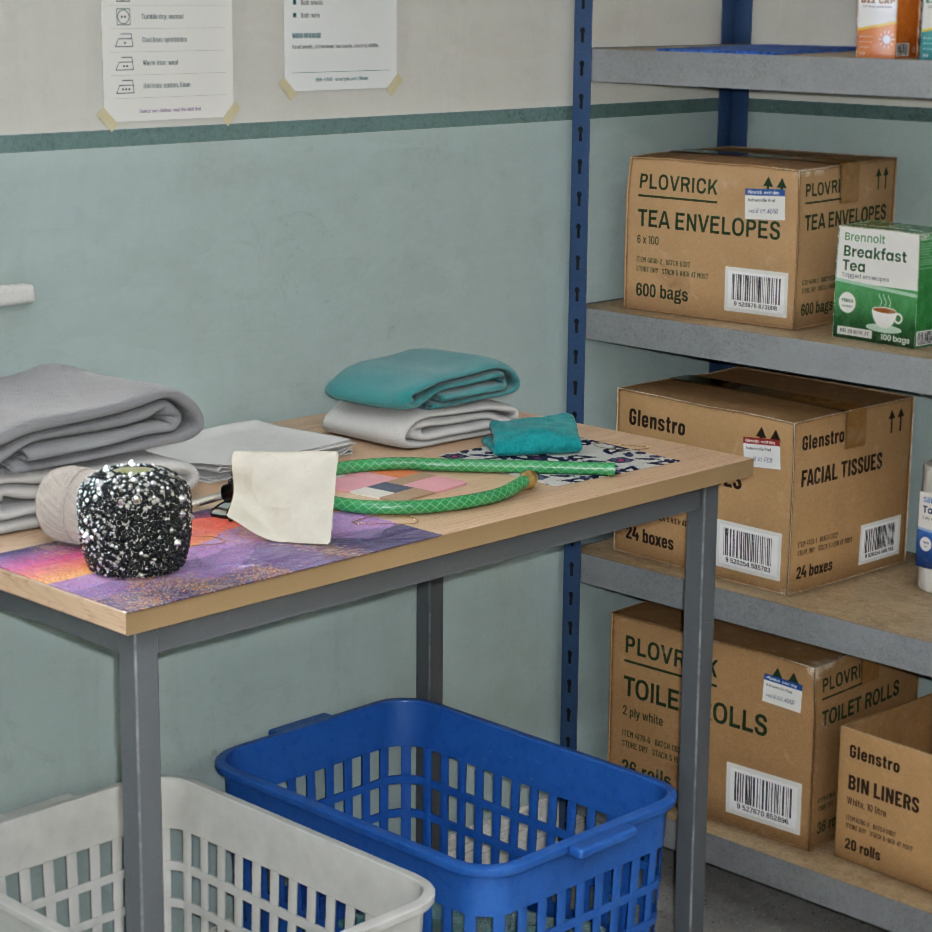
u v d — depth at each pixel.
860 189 3.216
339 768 3.186
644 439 2.858
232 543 2.312
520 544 2.511
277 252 2.933
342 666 3.155
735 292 3.199
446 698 3.330
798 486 3.166
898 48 2.935
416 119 3.079
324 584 2.243
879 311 3.019
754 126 3.557
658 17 3.423
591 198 3.380
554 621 3.487
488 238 3.227
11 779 2.759
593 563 3.404
